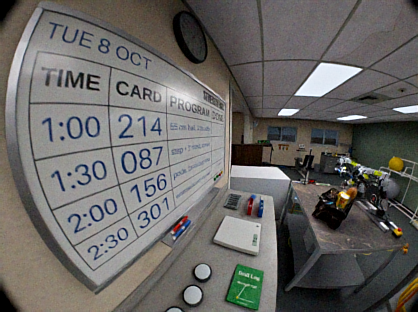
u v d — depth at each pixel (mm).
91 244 164
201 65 627
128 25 194
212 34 623
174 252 489
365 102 1073
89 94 164
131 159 295
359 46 306
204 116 692
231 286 349
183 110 500
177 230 462
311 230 670
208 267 441
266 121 4947
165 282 358
